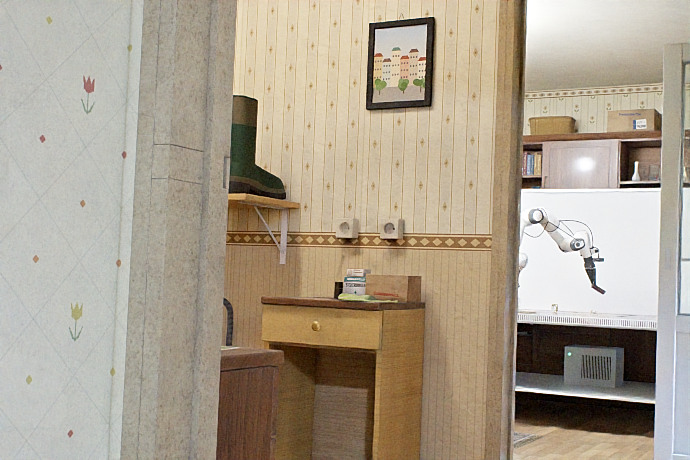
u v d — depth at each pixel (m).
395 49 3.234
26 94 1.032
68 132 1.087
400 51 3.224
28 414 1.041
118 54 1.159
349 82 3.321
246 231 3.488
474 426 3.029
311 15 3.412
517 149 3.074
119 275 1.161
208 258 1.173
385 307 2.866
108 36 1.143
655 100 7.607
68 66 1.086
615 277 7.070
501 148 3.030
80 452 1.111
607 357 6.399
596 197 7.170
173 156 1.128
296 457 3.199
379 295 3.060
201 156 1.176
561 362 7.361
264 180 3.272
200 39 1.171
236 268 3.499
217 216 1.189
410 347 3.030
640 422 6.448
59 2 1.073
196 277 1.171
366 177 3.267
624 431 6.005
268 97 3.478
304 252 3.365
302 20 3.429
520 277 7.402
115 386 1.154
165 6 1.137
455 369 3.071
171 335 1.129
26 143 1.033
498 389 2.986
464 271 3.077
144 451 1.112
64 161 1.083
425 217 3.153
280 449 3.110
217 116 1.186
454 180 3.112
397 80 3.223
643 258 6.986
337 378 3.262
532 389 6.090
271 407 1.584
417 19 3.193
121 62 1.164
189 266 1.158
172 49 1.128
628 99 7.709
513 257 3.060
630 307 7.007
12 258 1.018
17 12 1.019
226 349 1.584
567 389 6.176
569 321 5.880
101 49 1.133
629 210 7.053
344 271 3.285
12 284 1.018
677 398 4.529
